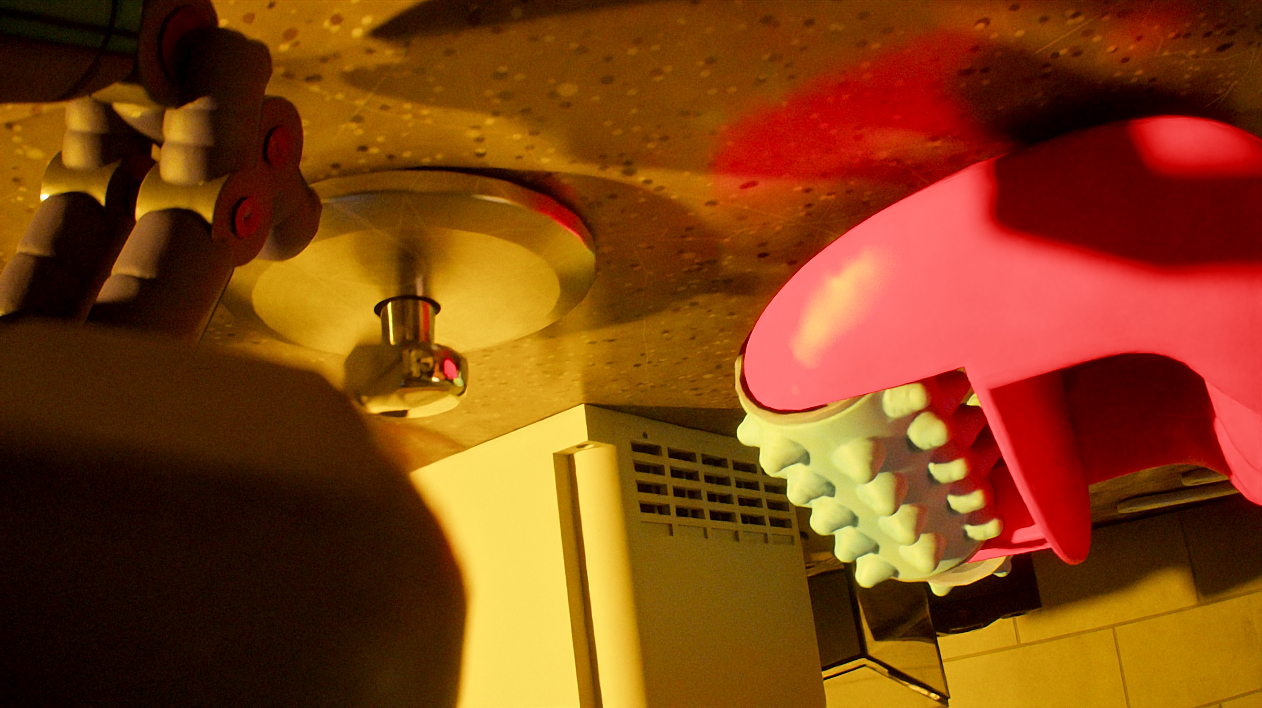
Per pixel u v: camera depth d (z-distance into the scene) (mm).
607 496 260
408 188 144
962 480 197
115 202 99
